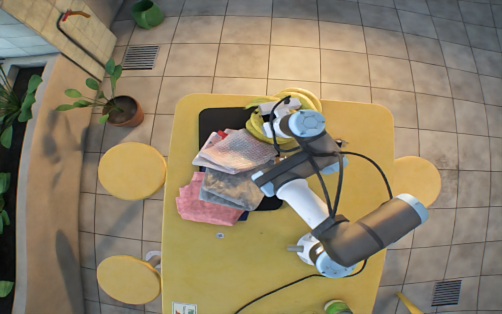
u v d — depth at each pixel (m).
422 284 1.472
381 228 0.416
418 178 1.138
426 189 1.130
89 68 1.481
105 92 1.666
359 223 0.441
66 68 1.279
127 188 1.131
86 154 1.604
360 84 1.671
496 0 1.818
